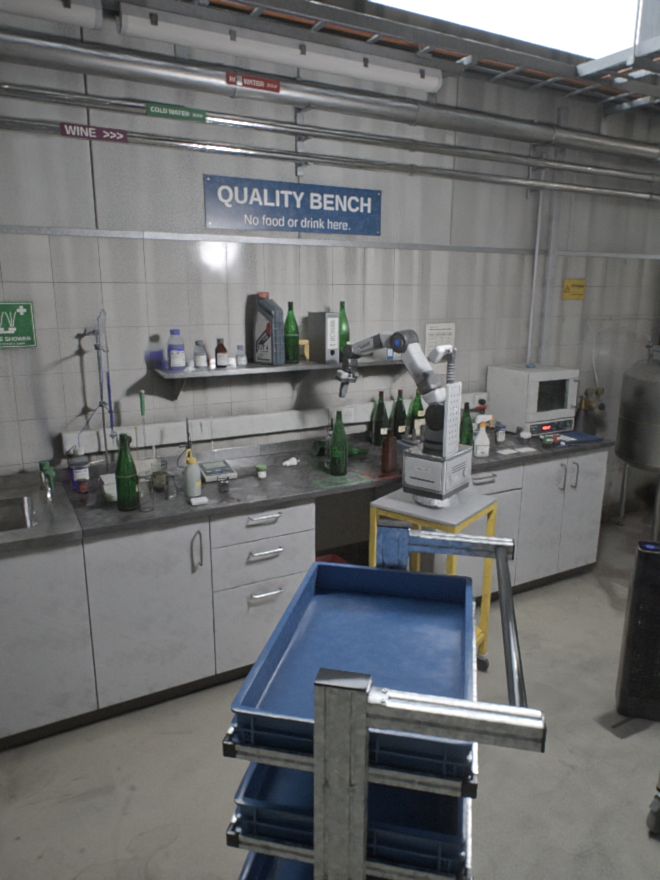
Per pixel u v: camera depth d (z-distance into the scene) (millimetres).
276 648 1260
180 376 2862
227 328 3165
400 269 3585
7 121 2437
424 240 3623
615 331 4582
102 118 2702
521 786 2303
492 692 2839
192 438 3143
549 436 3537
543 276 4127
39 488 2791
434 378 2700
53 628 2398
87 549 2397
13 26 2485
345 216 3343
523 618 3477
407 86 2994
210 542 2645
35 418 2822
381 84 3292
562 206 4080
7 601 2296
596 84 3613
